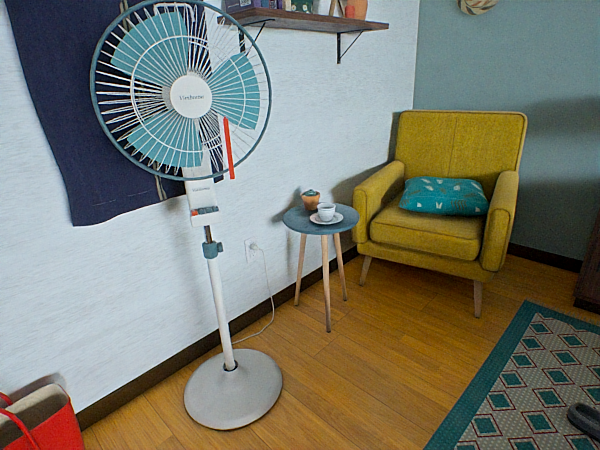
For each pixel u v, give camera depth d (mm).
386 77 2014
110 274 1136
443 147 2002
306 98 1589
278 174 1579
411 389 1289
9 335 964
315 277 1966
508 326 1570
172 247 1279
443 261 1606
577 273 1939
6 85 832
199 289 1415
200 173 976
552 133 1828
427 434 1123
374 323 1642
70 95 859
